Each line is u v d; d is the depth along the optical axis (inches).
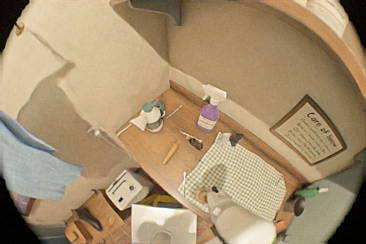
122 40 14.30
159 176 19.44
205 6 11.87
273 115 16.38
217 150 22.57
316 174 12.21
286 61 9.89
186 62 23.12
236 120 24.26
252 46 12.17
